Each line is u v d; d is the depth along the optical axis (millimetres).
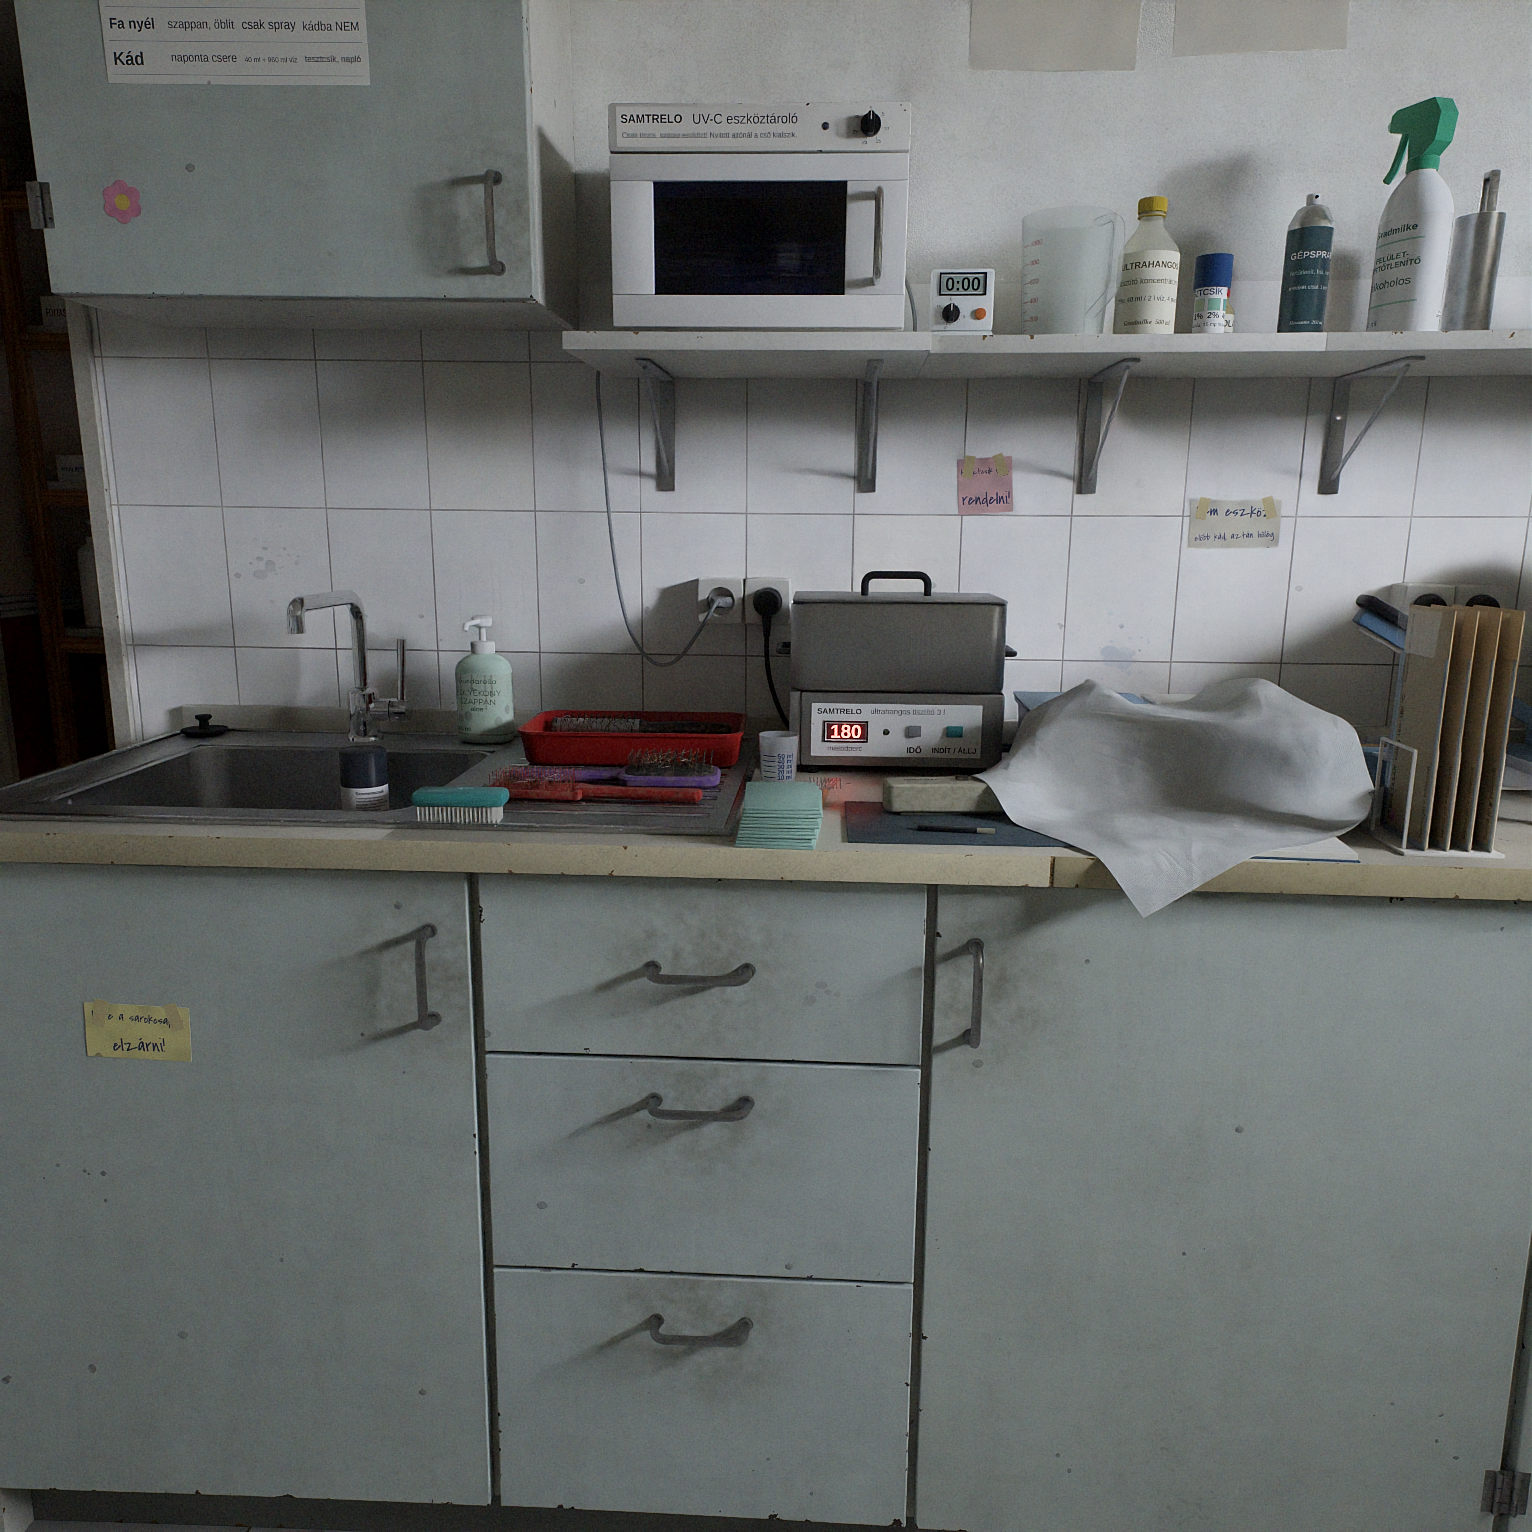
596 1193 1279
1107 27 1540
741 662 1732
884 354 1398
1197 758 1332
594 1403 1332
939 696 1479
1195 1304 1265
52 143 1414
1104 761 1331
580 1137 1267
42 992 1267
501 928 1224
